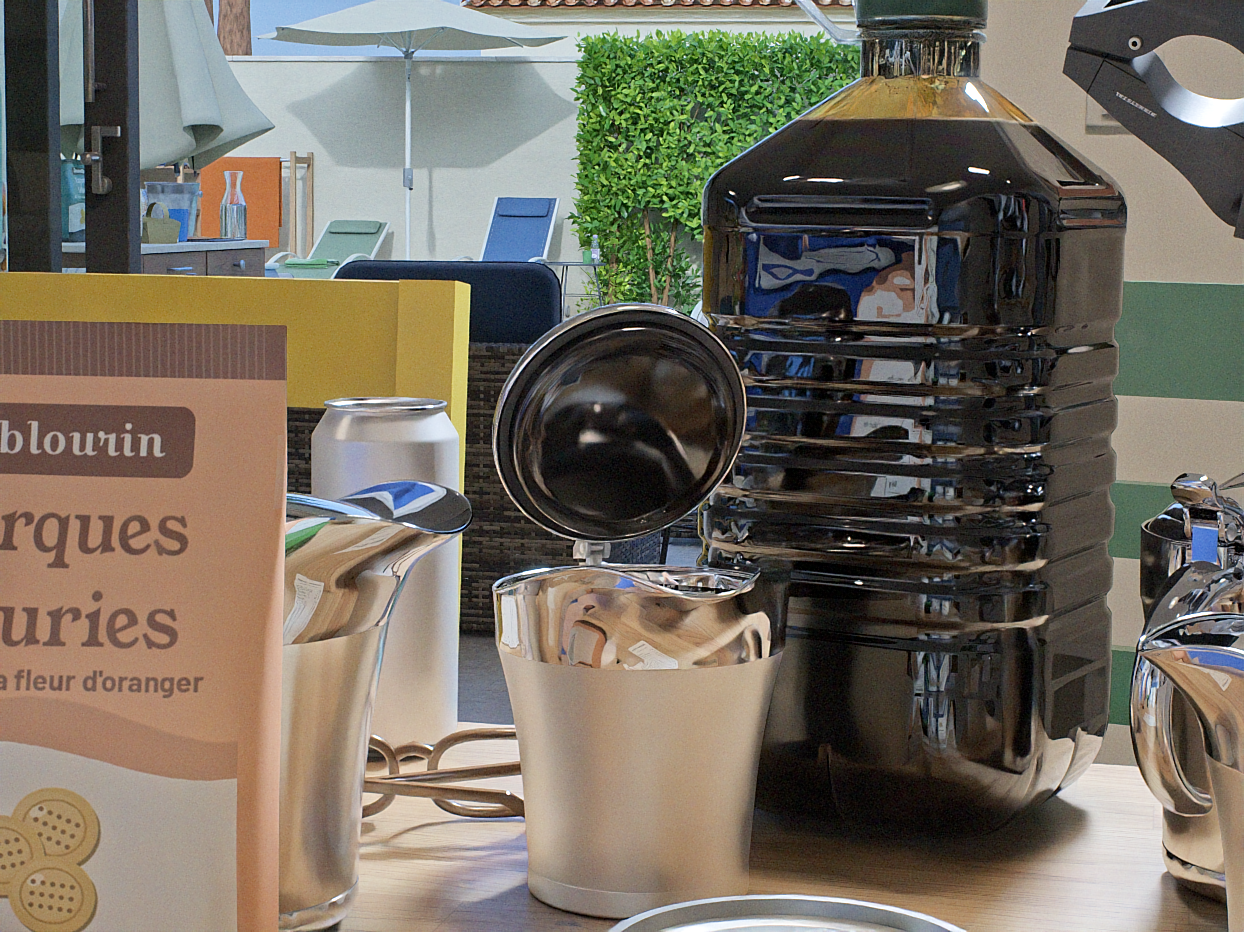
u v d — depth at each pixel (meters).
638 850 0.830
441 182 19.196
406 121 18.024
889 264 0.897
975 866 0.909
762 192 0.922
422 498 0.844
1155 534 0.869
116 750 0.653
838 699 0.924
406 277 5.402
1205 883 0.863
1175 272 2.621
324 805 0.798
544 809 0.845
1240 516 0.822
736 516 0.941
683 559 6.545
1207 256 2.612
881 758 0.917
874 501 0.910
